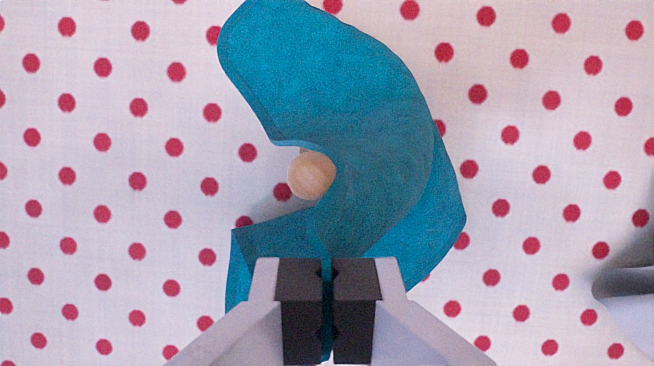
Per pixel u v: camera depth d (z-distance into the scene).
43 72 0.206
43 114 0.209
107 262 0.220
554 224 0.215
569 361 0.225
